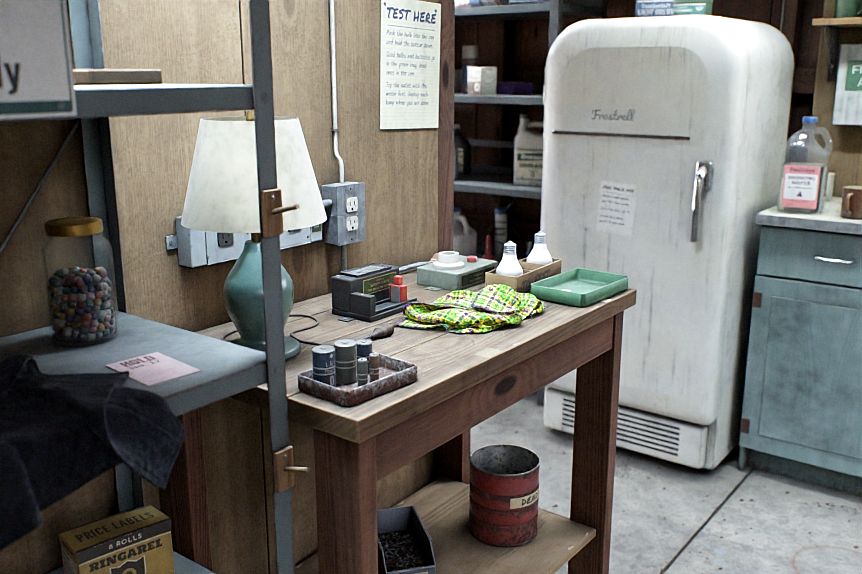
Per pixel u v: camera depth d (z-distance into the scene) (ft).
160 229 4.780
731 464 9.806
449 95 6.812
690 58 8.377
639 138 8.855
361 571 4.070
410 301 5.538
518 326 5.164
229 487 5.483
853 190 8.407
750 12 10.462
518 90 11.515
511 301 5.257
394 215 6.404
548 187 9.640
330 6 5.538
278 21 5.235
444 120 6.808
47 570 4.533
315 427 3.960
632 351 9.381
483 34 12.816
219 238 4.950
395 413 3.991
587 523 6.470
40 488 2.939
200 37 4.802
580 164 9.323
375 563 4.144
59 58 2.790
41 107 2.767
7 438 2.913
